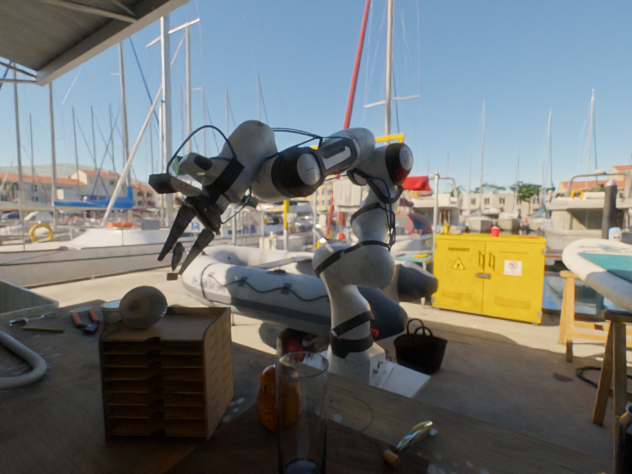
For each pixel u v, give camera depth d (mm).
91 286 4932
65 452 431
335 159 663
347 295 831
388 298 1763
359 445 443
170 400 459
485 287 3450
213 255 2956
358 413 517
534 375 2248
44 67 2421
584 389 2070
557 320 3422
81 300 4139
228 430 473
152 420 485
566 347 2479
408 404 542
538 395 1999
